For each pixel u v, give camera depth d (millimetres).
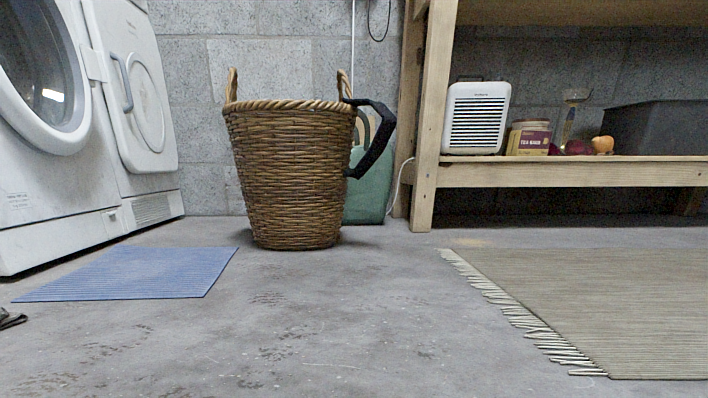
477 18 1453
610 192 1928
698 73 1691
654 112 1359
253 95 1674
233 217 1885
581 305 686
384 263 1003
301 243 1127
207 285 809
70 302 723
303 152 969
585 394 432
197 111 1697
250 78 1644
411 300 730
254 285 823
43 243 924
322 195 1054
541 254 1072
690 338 557
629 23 1512
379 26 1571
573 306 681
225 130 1737
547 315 636
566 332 576
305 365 495
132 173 1366
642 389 442
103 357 516
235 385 450
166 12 1527
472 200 1925
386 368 487
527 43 1617
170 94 1662
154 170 1459
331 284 829
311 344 553
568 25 1537
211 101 1681
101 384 452
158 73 1494
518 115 1747
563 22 1498
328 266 975
